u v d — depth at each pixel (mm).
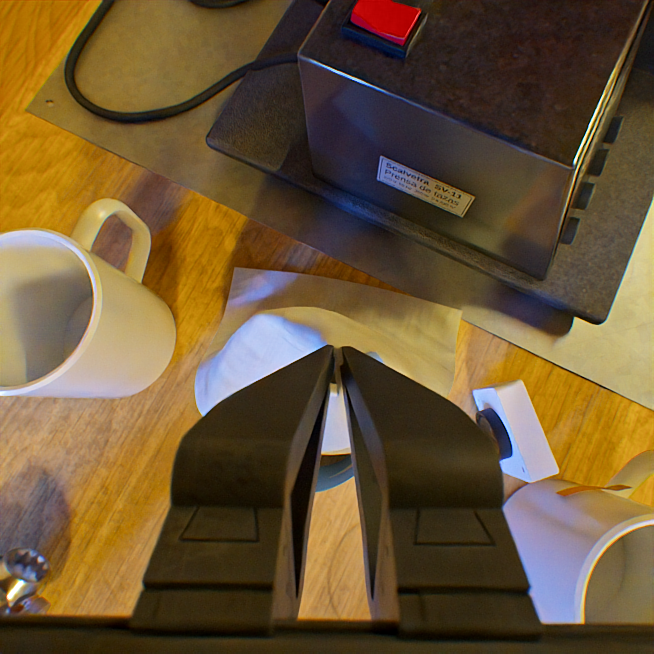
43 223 312
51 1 327
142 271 277
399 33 180
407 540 65
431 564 62
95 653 53
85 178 319
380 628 58
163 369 281
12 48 317
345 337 146
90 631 58
